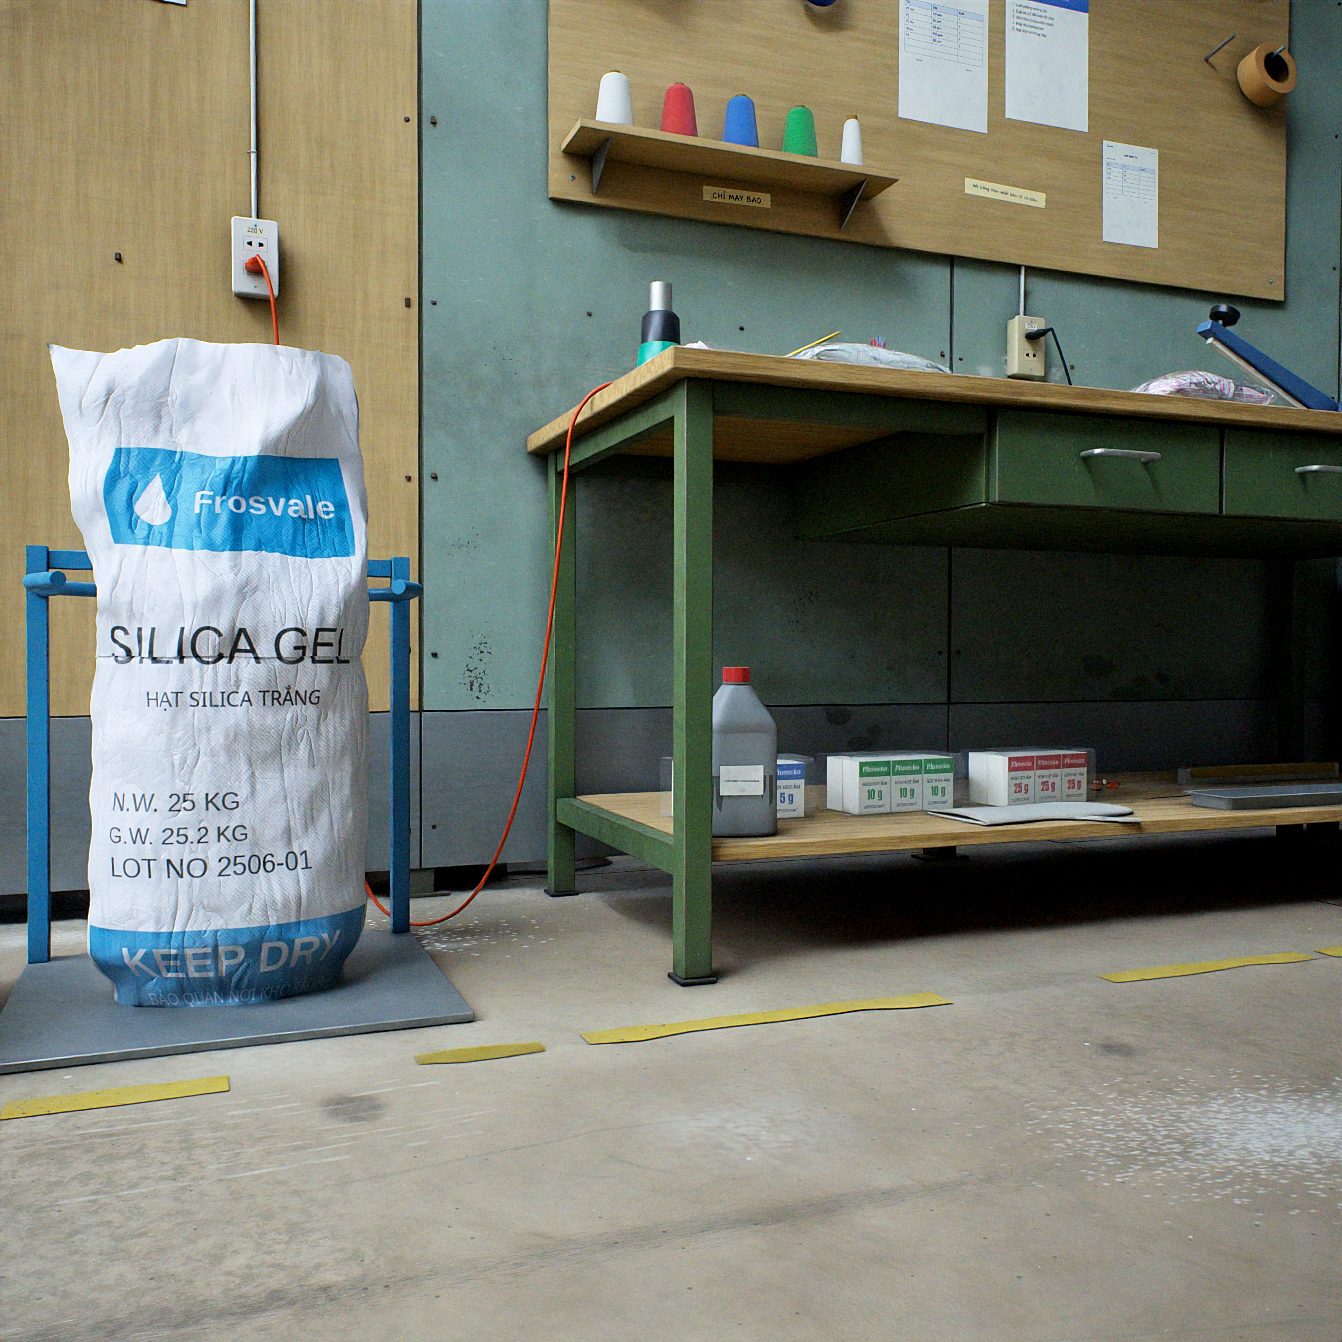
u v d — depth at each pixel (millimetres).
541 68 2158
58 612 1891
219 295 1969
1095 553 2622
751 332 2316
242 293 1951
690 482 1547
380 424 2065
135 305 1924
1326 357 2857
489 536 2137
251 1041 1312
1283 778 2453
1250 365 2370
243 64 1977
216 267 1967
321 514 1477
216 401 1455
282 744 1424
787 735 2358
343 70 2035
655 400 1656
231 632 1386
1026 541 2270
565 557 2111
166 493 1418
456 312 2110
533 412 2163
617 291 2216
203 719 1385
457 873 2252
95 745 1434
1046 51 2535
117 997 1439
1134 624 2664
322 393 1453
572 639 2118
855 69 2373
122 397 1417
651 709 2254
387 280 2066
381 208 2061
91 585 1569
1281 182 2778
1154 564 2682
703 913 1564
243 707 1399
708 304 2282
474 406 2124
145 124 1926
